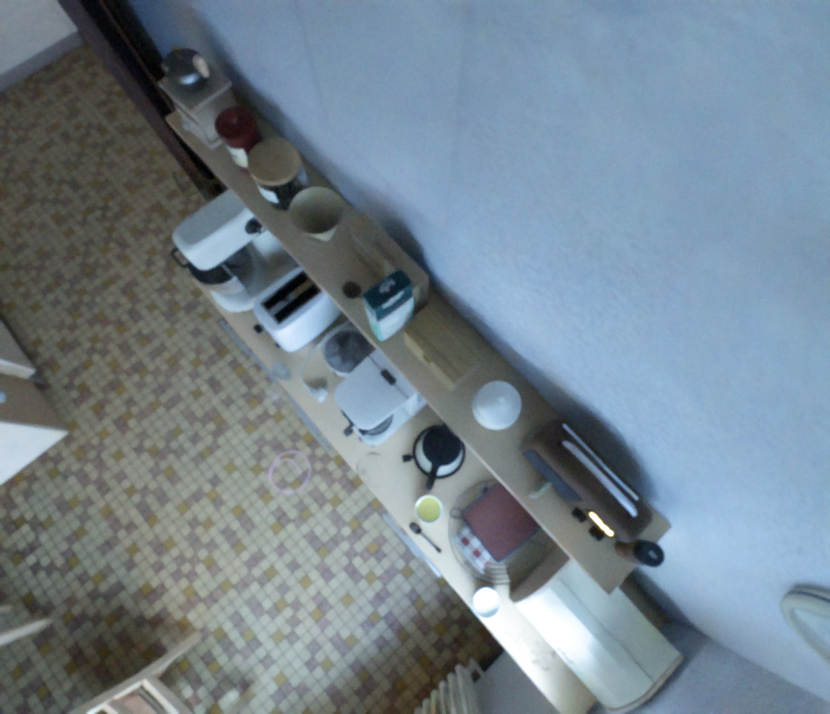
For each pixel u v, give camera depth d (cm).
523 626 133.4
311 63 69.8
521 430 88.6
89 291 259.4
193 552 222.6
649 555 72.7
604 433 79.5
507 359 92.3
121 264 263.9
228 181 103.6
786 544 58.2
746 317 38.6
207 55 110.6
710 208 34.3
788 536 56.5
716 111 29.3
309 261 98.2
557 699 128.5
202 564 221.1
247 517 227.0
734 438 51.4
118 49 117.2
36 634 212.9
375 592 218.0
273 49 77.3
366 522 226.4
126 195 276.2
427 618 215.1
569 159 42.0
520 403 82.5
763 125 27.7
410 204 77.1
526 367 87.0
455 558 138.3
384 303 77.1
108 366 247.6
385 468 145.4
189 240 127.9
